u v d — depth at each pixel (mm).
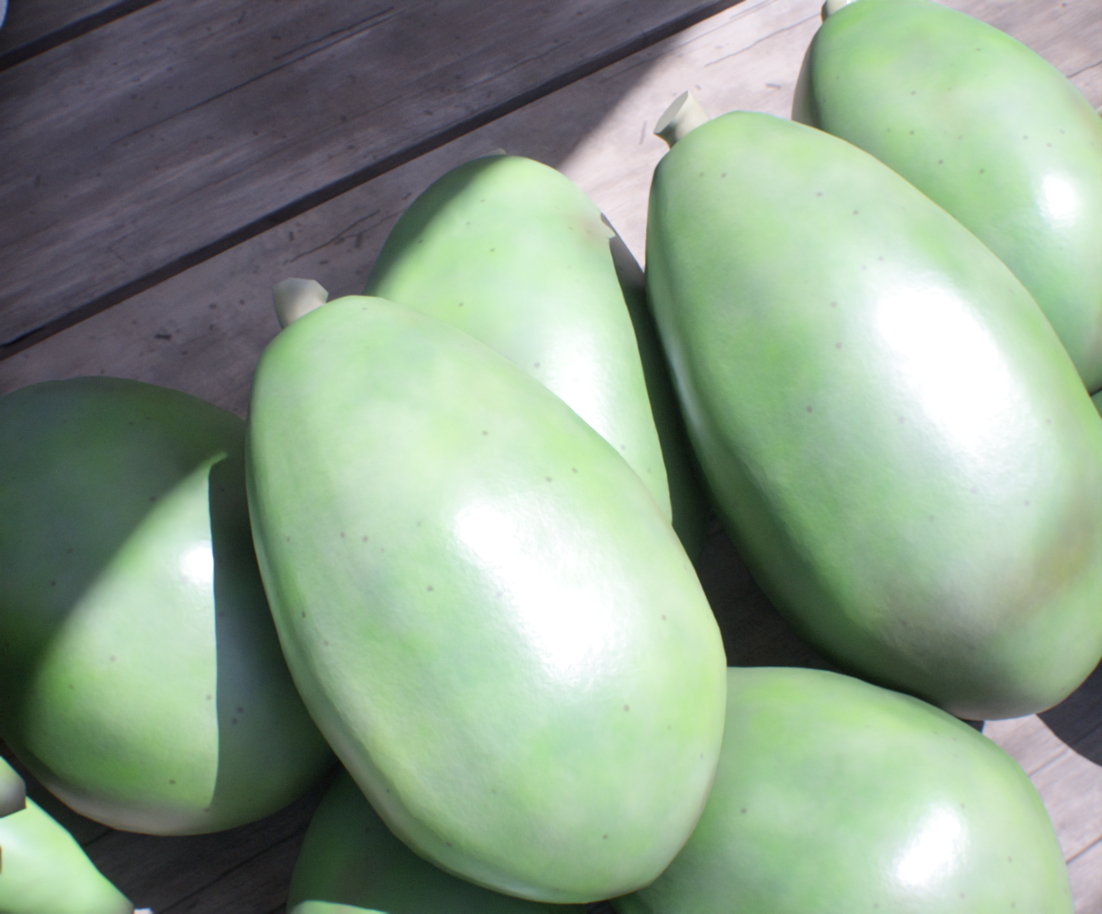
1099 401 549
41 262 712
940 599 461
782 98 739
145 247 713
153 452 492
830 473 470
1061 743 556
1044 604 463
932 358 465
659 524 430
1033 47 749
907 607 467
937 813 421
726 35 765
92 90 772
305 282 462
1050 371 474
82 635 460
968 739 450
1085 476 465
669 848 413
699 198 505
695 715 407
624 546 410
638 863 407
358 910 441
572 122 739
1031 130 562
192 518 472
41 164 746
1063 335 552
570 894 410
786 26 766
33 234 722
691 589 423
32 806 431
